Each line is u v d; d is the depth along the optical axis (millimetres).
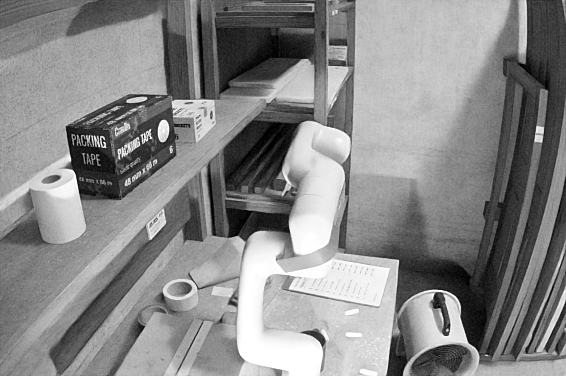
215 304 1442
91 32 1083
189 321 1078
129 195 916
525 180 1835
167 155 1056
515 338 2161
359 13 2452
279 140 2523
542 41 1811
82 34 1048
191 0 1607
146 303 1441
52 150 1014
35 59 896
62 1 827
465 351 1990
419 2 2326
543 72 1844
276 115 1790
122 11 1200
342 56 2414
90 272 682
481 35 2300
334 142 950
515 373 2130
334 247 839
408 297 2829
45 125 975
